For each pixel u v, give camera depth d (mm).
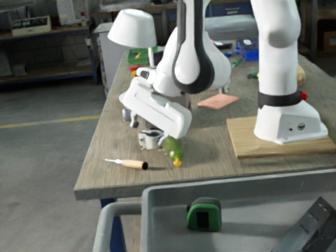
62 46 5430
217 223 901
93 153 1312
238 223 933
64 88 4991
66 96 4678
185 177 1114
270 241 865
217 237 897
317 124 1217
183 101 1357
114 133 1442
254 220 937
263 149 1188
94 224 2357
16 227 2408
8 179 2974
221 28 2731
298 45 5029
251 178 995
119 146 1339
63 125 3846
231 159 1179
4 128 3955
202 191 1004
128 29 1540
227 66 988
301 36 5359
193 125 1432
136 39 1550
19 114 4287
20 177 2982
